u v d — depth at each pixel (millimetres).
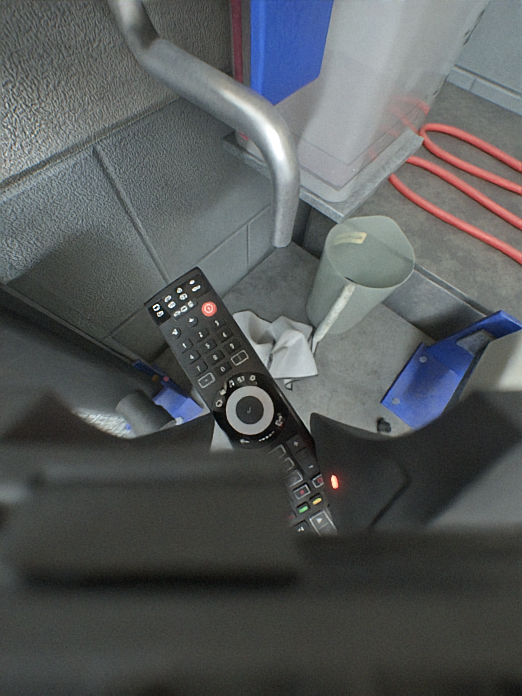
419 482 52
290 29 121
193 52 215
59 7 148
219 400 140
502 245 461
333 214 263
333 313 341
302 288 544
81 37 161
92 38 165
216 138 287
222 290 542
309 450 133
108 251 274
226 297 526
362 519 78
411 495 54
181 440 93
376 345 505
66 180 204
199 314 143
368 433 87
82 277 270
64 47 159
